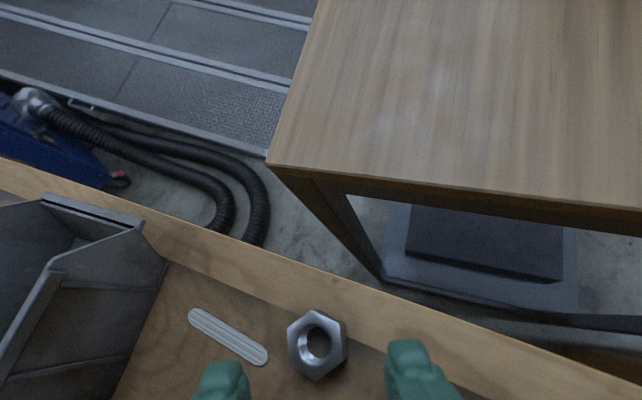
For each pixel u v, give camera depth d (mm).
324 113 213
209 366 120
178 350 193
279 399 166
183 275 212
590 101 165
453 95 189
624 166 150
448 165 175
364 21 233
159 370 192
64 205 214
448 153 177
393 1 232
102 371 185
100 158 1751
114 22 1684
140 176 1607
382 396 153
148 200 1530
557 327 893
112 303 182
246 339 181
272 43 1551
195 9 1664
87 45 1649
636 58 166
